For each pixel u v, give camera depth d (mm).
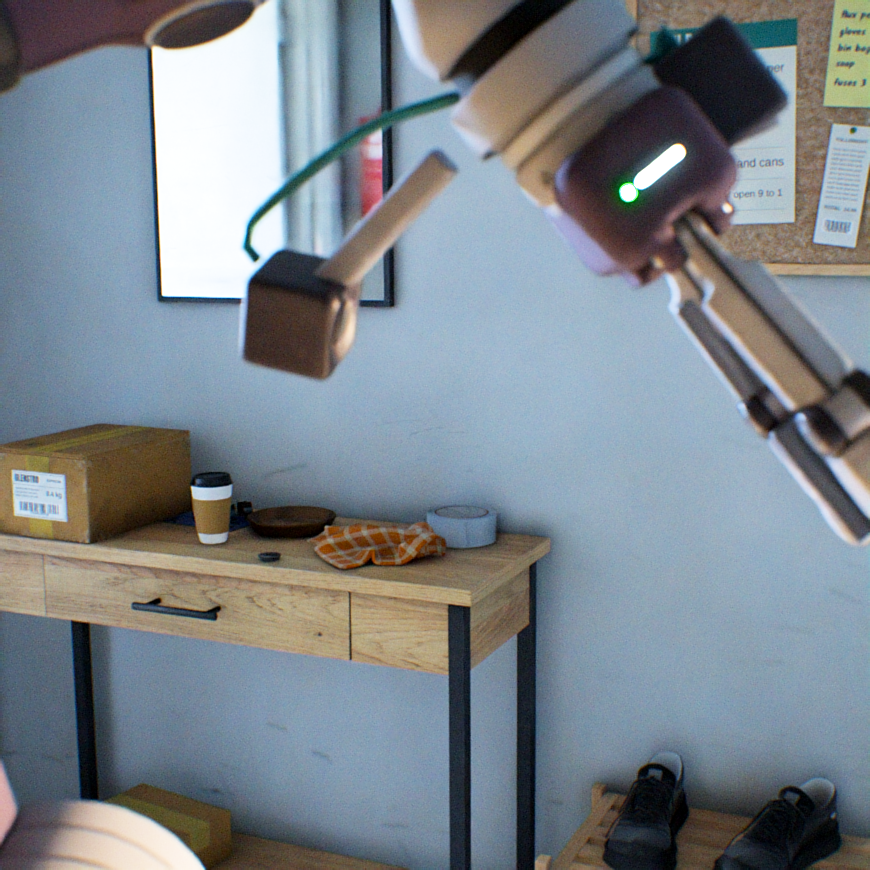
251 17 305
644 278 297
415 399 2211
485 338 2143
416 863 2351
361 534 2007
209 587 2038
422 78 2119
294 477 2332
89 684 2544
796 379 279
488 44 289
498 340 2134
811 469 329
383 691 2324
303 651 1985
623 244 280
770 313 281
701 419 2018
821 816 1917
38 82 2427
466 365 2164
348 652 1953
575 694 2174
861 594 1960
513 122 288
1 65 275
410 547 1965
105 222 2414
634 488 2079
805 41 1863
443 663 1893
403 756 2328
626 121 279
